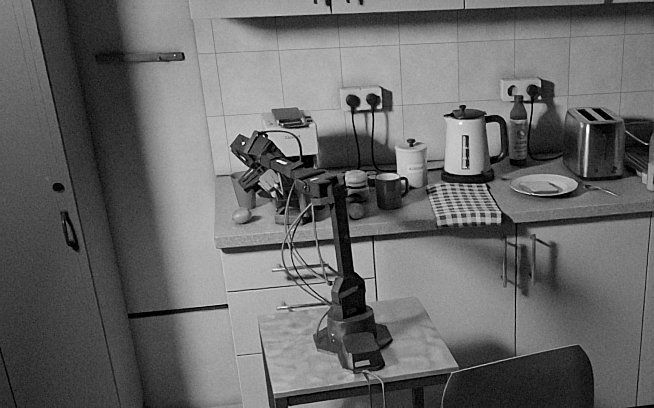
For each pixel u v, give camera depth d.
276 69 3.172
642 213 3.090
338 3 2.822
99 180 3.185
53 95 2.619
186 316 3.504
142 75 3.093
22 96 2.586
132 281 3.397
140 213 3.294
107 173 3.208
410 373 2.451
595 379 3.346
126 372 3.267
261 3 2.773
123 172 3.218
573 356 2.373
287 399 2.383
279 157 2.531
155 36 3.049
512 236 3.019
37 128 2.632
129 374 3.324
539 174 3.213
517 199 3.055
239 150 2.557
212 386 3.657
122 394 3.137
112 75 3.072
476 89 3.359
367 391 2.439
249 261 2.855
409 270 2.990
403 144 3.162
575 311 3.200
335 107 3.274
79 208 2.788
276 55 3.152
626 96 3.501
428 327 2.686
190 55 3.099
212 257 3.425
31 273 2.809
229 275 2.860
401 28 3.205
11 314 2.851
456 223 2.897
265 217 2.911
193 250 3.397
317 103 3.254
